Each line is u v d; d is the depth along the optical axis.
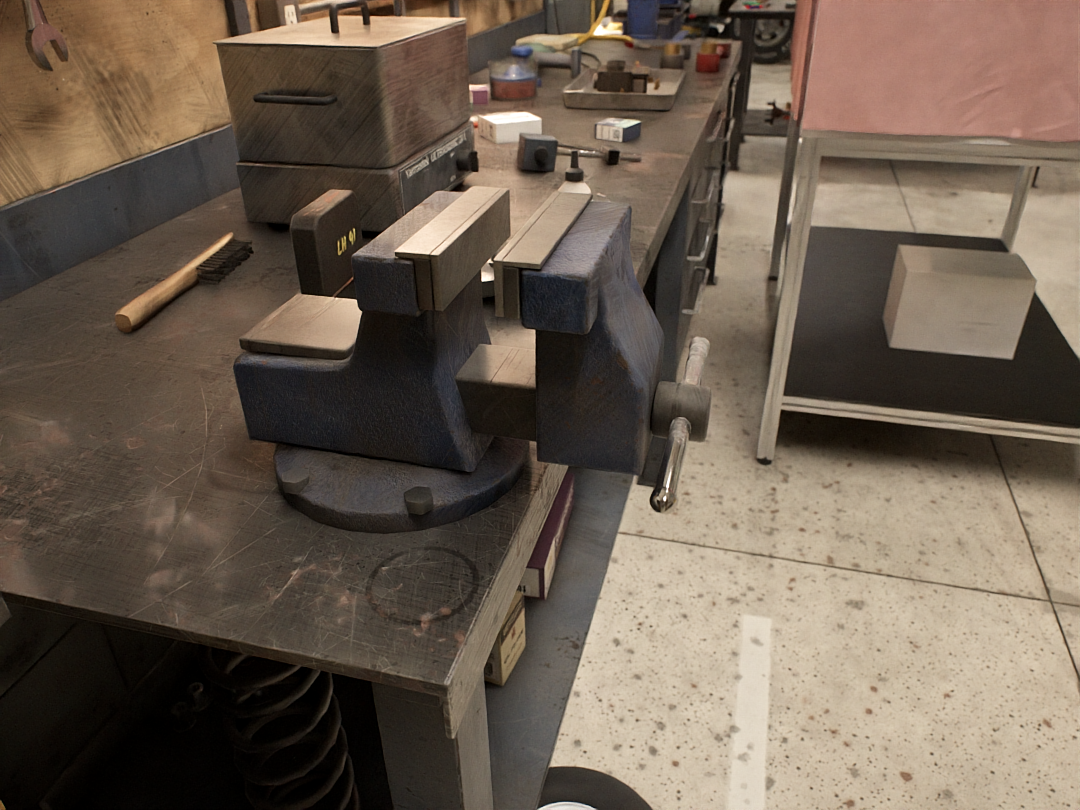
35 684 1.155
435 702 0.527
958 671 1.624
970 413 2.021
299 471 0.623
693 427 0.583
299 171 1.132
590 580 1.562
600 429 0.569
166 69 1.208
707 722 1.527
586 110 1.928
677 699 1.573
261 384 0.622
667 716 1.539
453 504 0.606
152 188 1.200
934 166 4.882
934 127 1.702
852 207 4.213
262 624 0.527
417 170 1.178
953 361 2.254
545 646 1.421
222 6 1.311
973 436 2.354
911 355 2.287
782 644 1.689
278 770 1.219
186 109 1.260
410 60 1.112
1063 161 1.698
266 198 1.167
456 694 0.501
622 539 1.979
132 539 0.601
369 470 0.620
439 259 0.508
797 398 2.117
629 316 0.567
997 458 2.259
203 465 0.682
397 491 0.604
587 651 1.678
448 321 0.586
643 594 1.818
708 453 2.293
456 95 1.287
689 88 2.163
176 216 1.256
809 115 1.754
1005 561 1.898
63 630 1.199
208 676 0.898
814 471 2.214
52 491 0.653
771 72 7.887
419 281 0.517
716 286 3.330
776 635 1.710
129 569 0.573
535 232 0.540
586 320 0.502
